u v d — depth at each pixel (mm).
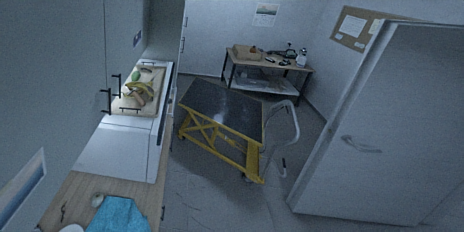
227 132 1664
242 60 2007
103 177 734
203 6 2212
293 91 2073
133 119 686
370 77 767
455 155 875
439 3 1127
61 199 656
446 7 1094
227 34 2297
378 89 784
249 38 2282
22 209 295
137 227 577
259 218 1078
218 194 1184
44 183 341
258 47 2308
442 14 1108
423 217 1042
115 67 639
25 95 272
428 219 1082
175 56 1178
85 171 736
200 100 1473
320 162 954
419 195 984
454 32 680
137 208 634
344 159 935
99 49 497
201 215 1075
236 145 1478
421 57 722
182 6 1061
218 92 1590
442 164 899
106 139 659
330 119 912
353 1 1715
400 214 1047
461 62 717
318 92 1993
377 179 966
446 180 933
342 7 1828
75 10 367
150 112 721
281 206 1142
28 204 307
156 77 966
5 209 262
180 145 1509
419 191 974
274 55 2194
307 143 1601
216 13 2223
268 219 1076
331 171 970
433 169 915
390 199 1011
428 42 700
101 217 613
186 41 2395
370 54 771
